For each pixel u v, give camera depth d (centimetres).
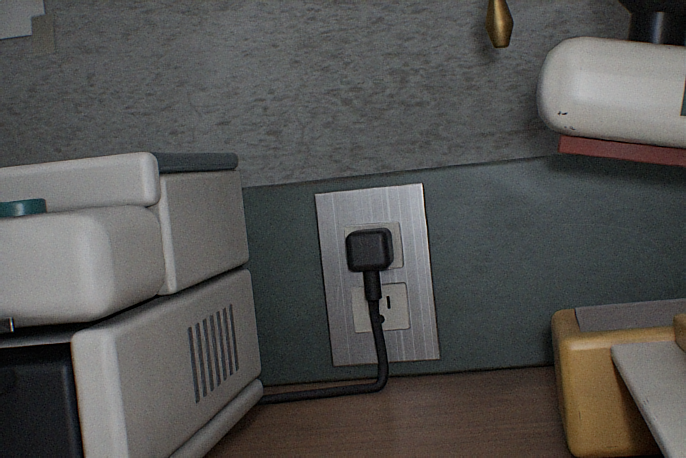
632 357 38.3
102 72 82.3
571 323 44.7
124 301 40.5
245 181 81.1
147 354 41.8
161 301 45.9
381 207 64.2
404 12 78.2
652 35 42.9
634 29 43.5
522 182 63.0
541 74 43.6
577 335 41.9
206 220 51.8
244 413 55.5
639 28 43.3
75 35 82.4
